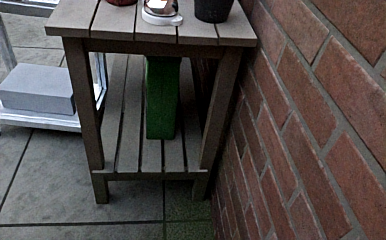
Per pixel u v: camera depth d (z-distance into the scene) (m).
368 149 0.340
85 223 1.069
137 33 0.616
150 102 0.974
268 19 0.636
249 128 0.734
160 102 0.974
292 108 0.524
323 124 0.429
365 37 0.347
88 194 1.155
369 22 0.341
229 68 0.739
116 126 1.141
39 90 1.198
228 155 0.924
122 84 1.341
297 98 0.503
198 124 1.199
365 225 0.341
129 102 1.254
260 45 0.682
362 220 0.346
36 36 1.975
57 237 1.021
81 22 0.617
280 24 0.575
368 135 0.338
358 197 0.353
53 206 1.103
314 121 0.452
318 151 0.442
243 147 0.779
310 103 0.463
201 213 1.144
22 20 2.115
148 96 0.957
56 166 1.235
